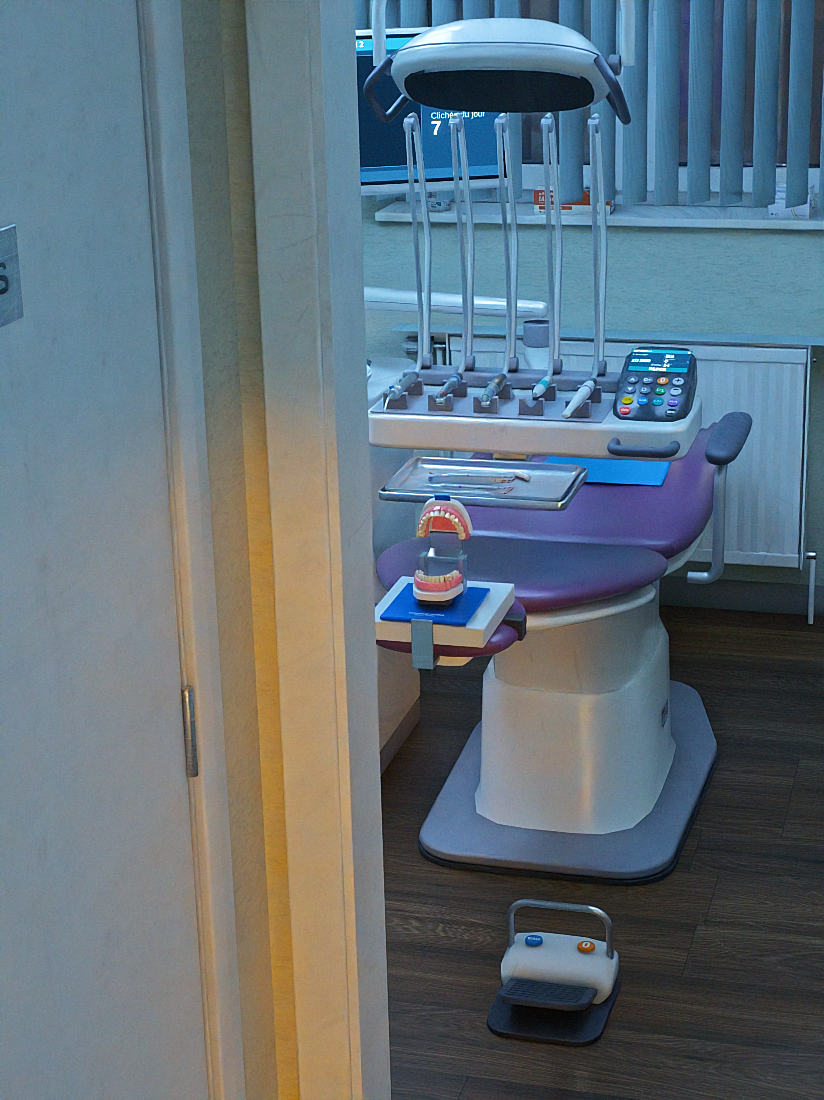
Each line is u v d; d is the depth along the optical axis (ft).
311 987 7.072
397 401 11.457
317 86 6.098
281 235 6.238
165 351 5.889
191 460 6.029
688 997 11.209
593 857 12.569
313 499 6.487
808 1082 10.398
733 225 15.965
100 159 5.395
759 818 13.289
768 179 15.604
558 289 11.744
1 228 4.875
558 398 11.613
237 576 6.568
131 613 5.785
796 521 16.332
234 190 6.283
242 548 6.597
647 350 11.553
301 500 6.500
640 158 15.833
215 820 6.411
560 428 11.148
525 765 12.920
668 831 12.882
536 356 12.991
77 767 5.494
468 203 11.700
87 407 5.413
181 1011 6.362
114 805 5.753
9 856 5.130
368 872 7.100
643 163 15.876
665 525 12.533
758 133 15.400
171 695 6.117
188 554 6.082
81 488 5.408
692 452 13.624
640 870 12.428
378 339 17.143
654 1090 10.365
